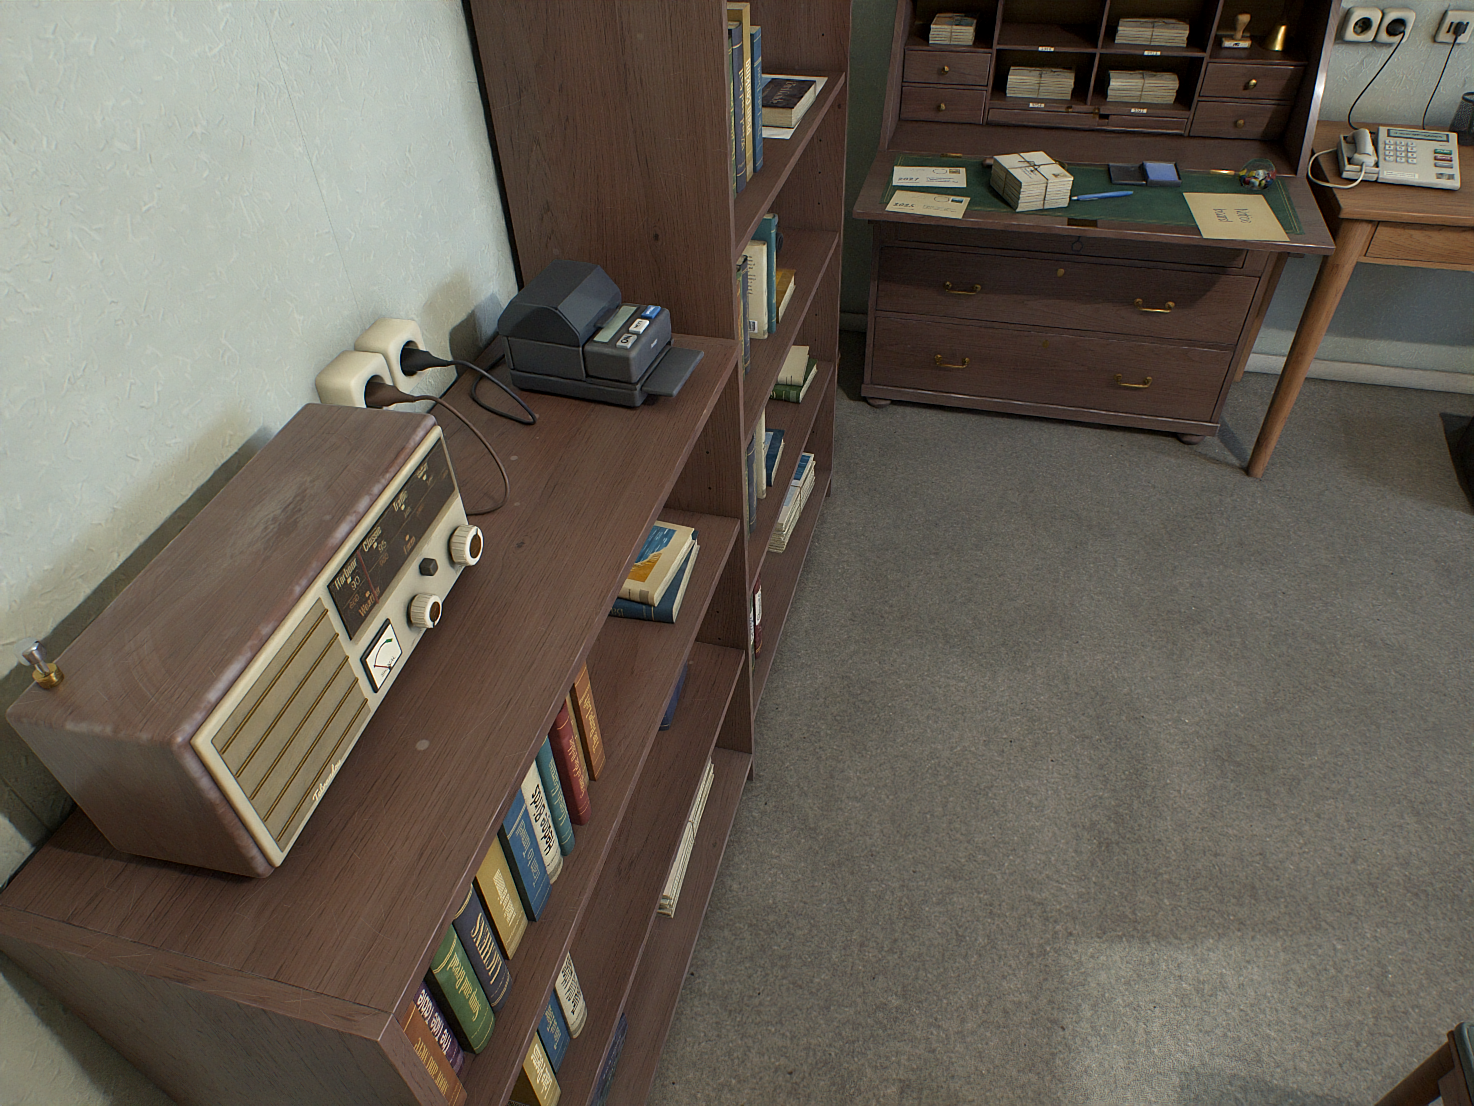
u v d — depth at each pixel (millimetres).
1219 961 1587
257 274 866
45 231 667
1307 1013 1521
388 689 799
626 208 1220
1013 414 2788
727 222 1197
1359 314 2743
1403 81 2361
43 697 604
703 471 1394
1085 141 2334
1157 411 2591
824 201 2013
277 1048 682
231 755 614
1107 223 1985
